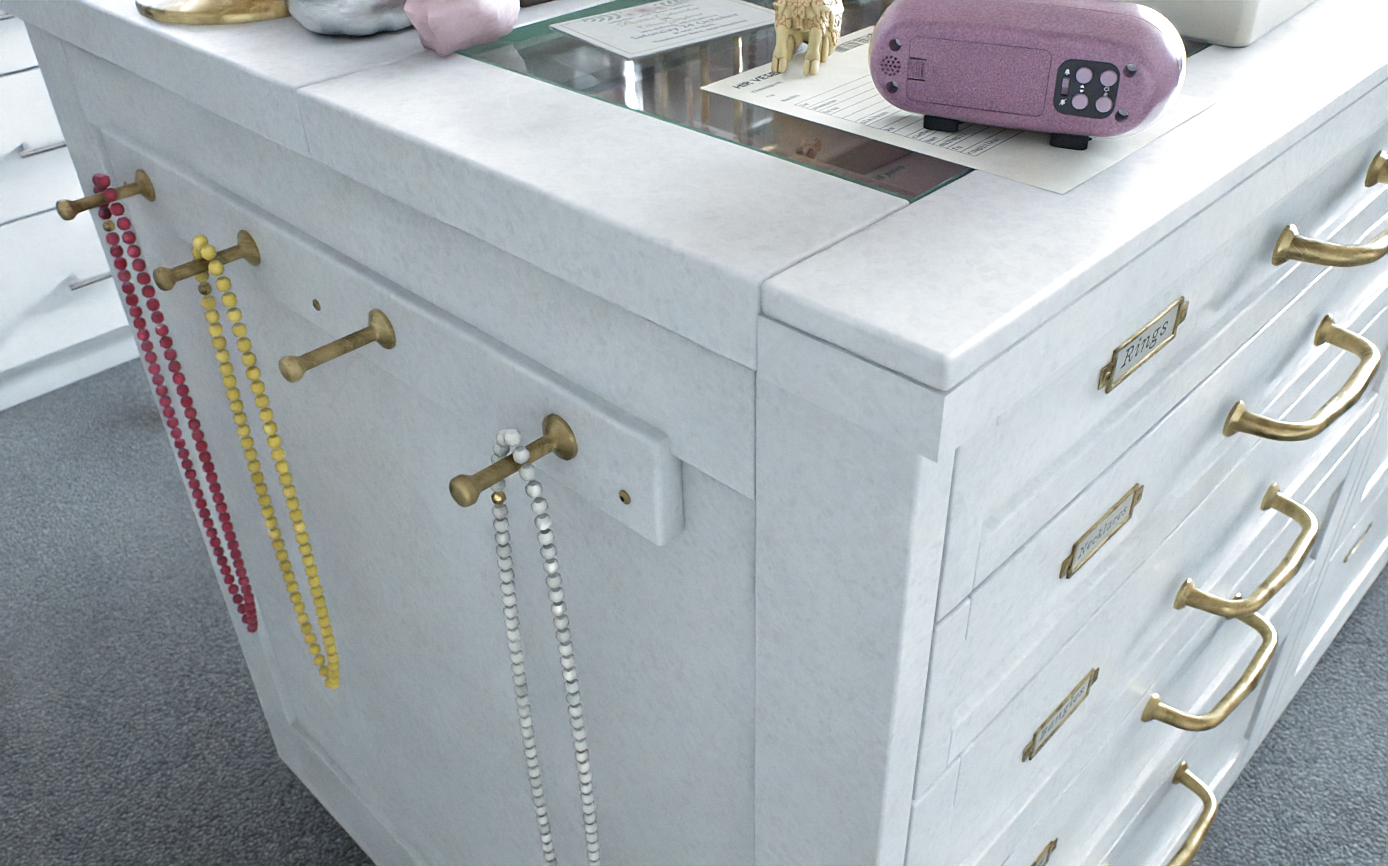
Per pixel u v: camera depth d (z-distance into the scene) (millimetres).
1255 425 604
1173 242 403
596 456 480
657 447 447
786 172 423
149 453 1873
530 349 498
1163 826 1006
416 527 702
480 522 631
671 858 638
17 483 1814
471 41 554
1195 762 1000
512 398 511
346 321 606
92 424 1948
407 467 672
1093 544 538
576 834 727
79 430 1934
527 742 597
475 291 511
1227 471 654
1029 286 344
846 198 402
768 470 413
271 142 598
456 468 623
